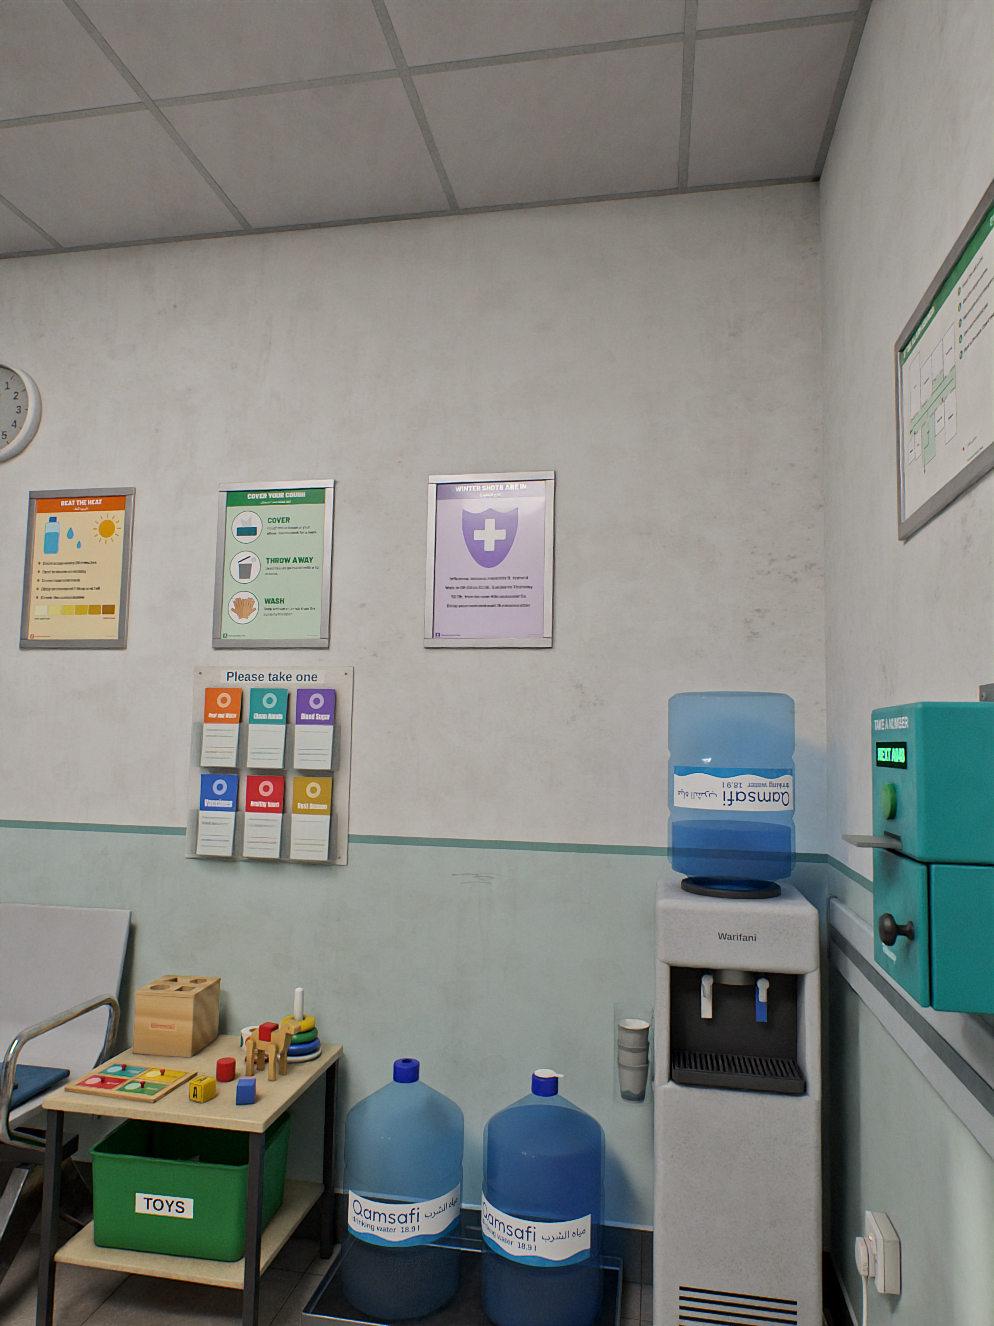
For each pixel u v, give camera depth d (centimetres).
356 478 230.1
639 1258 200.2
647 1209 201.5
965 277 111.4
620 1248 201.2
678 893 179.7
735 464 212.2
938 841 88.4
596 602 215.6
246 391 238.2
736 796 173.3
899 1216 140.3
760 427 211.8
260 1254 170.5
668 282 219.1
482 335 227.0
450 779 218.6
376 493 228.7
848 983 178.3
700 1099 167.9
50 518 245.7
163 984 211.7
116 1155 180.2
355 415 231.7
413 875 218.3
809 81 182.4
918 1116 130.7
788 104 189.1
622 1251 201.0
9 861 239.4
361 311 233.9
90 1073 189.9
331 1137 209.1
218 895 227.3
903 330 137.1
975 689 108.6
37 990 224.9
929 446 125.9
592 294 222.5
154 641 236.9
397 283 232.7
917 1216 130.8
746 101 188.5
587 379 220.8
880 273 155.6
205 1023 210.3
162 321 244.9
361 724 224.1
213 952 226.3
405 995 216.1
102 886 233.6
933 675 125.1
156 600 237.9
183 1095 181.5
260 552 232.9
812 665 204.9
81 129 201.2
